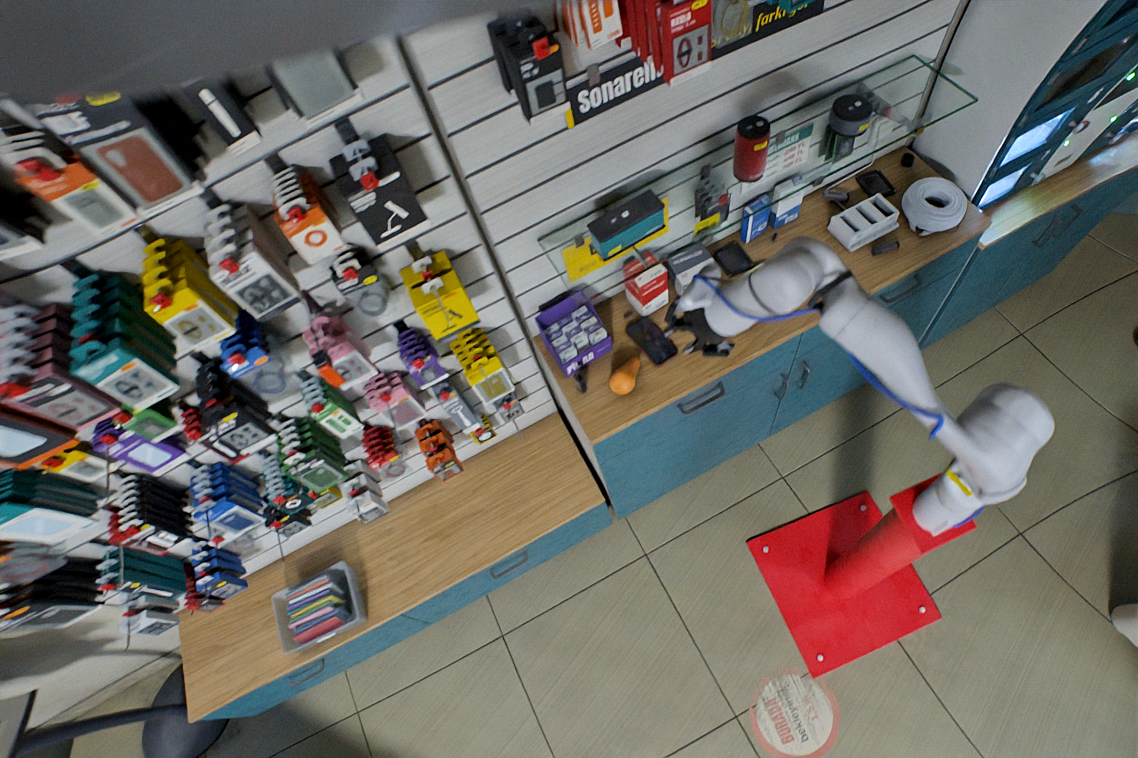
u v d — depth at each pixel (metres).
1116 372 2.236
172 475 1.432
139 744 2.178
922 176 1.737
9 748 1.642
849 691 1.897
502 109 1.099
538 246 1.410
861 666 1.926
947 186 1.639
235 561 1.766
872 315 0.724
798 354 1.721
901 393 0.726
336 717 2.111
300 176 0.996
